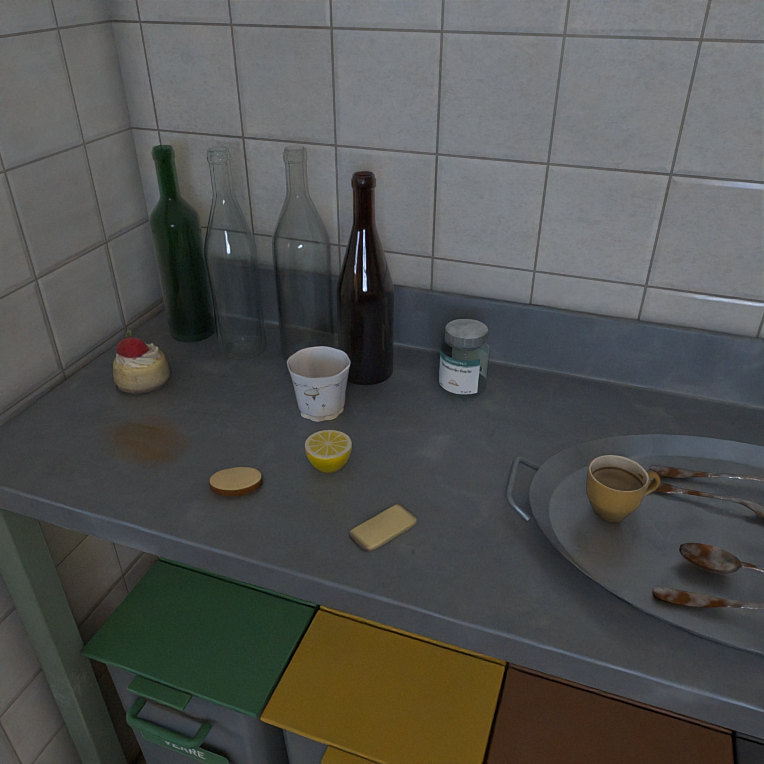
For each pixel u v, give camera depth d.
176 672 1.047
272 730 1.102
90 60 0.984
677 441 0.861
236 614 1.137
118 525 0.774
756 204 0.836
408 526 0.754
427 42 0.873
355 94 0.938
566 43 0.819
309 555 0.726
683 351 0.946
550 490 0.802
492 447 0.880
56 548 1.103
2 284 0.912
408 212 0.998
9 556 0.931
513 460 0.857
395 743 0.952
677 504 0.786
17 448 0.884
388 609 0.683
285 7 0.912
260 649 1.081
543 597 0.678
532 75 0.850
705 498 0.794
